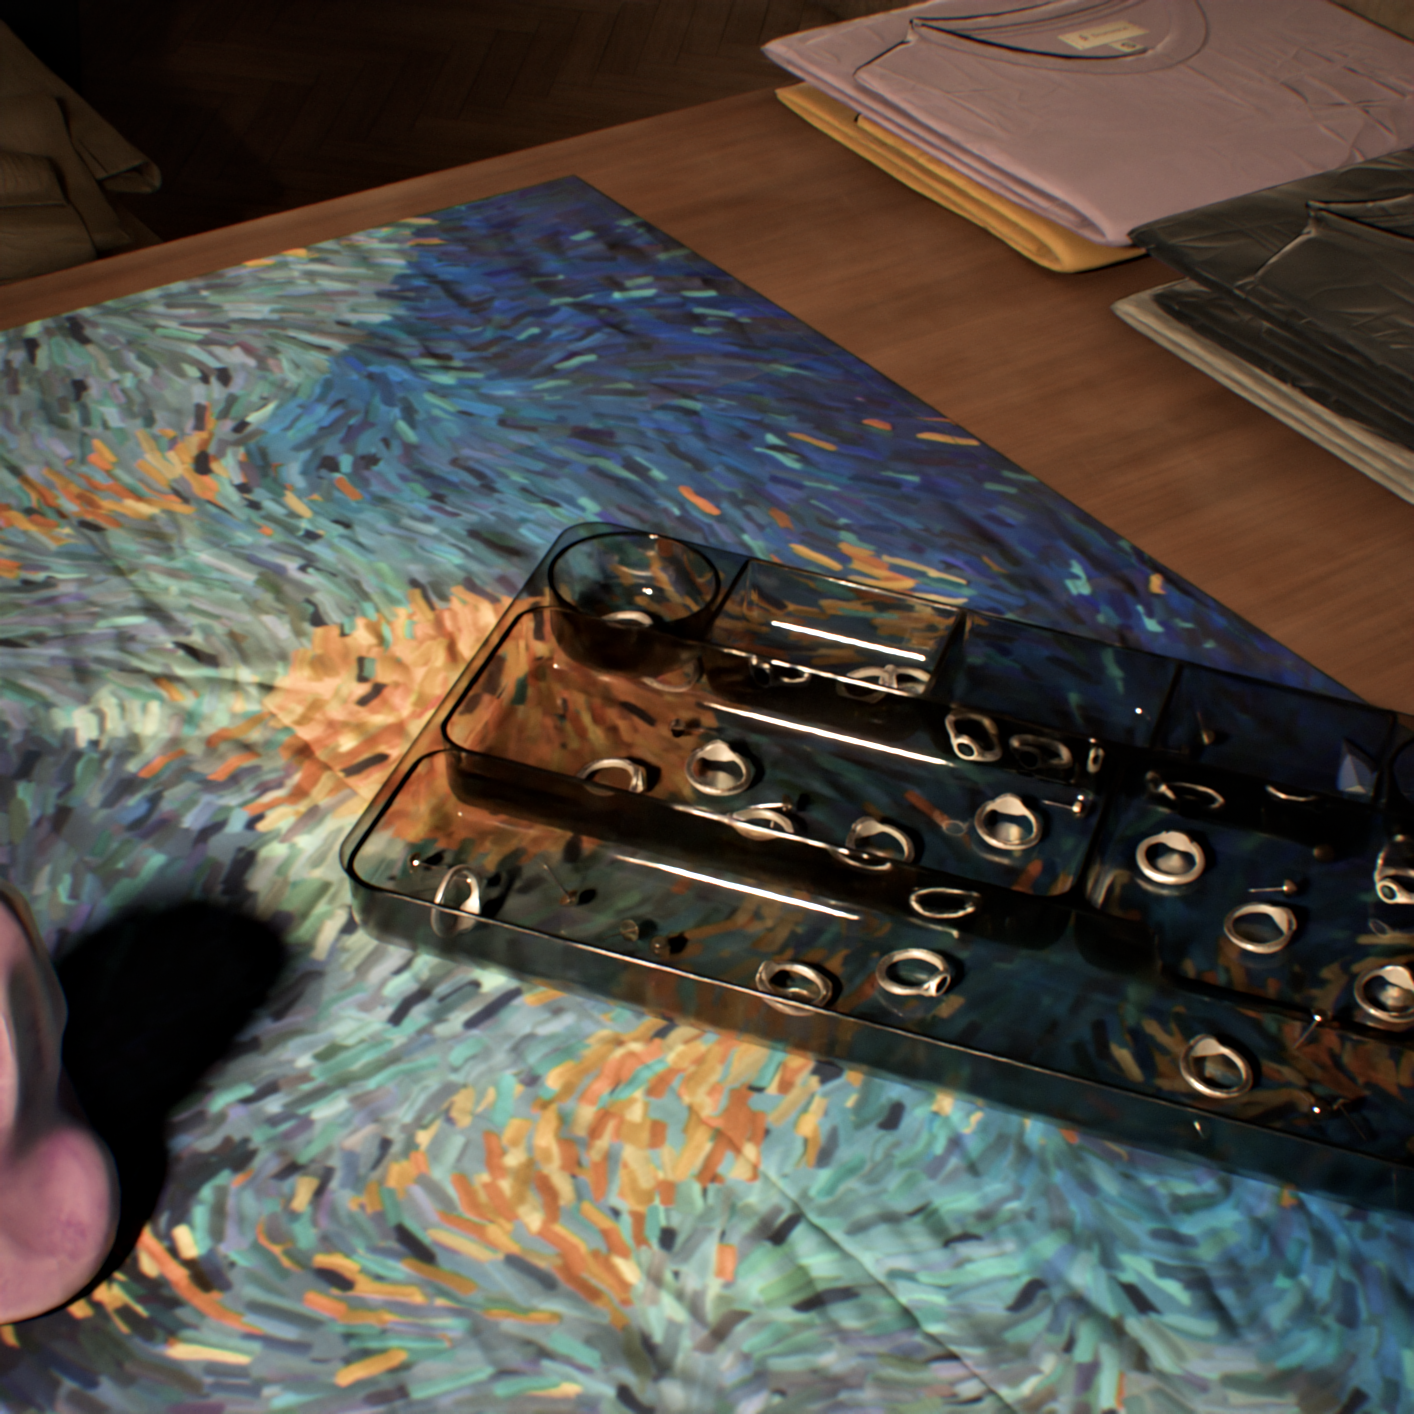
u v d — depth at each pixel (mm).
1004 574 1133
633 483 1166
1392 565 1160
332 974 925
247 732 1020
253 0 3409
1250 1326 833
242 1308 812
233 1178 851
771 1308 826
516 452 1179
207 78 3233
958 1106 897
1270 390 1247
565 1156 868
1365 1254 858
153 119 3143
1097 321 1302
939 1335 822
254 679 1044
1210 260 1256
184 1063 888
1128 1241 856
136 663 1048
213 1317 809
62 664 1044
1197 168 1357
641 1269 835
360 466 1162
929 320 1292
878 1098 897
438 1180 857
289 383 1209
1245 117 1404
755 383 1235
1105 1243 855
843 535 1147
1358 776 1026
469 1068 895
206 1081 882
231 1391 789
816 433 1207
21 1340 797
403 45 3336
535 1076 894
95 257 2334
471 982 926
